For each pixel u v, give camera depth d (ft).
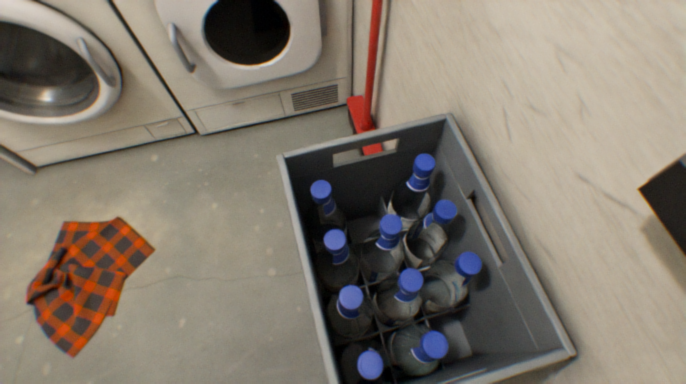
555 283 1.373
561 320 1.391
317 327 1.347
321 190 1.789
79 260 3.843
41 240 3.972
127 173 4.337
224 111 4.231
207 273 3.760
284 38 3.526
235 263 3.801
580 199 1.144
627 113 0.916
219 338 3.470
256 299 3.628
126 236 3.960
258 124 4.622
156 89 3.763
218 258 3.831
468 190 1.758
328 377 1.272
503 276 1.629
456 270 1.655
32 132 3.853
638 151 0.911
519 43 1.253
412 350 1.631
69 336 3.503
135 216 4.076
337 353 2.307
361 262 2.234
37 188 4.273
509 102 1.389
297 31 3.333
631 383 1.116
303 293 3.643
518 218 1.517
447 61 1.812
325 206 1.881
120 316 3.585
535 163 1.322
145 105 3.917
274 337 3.462
